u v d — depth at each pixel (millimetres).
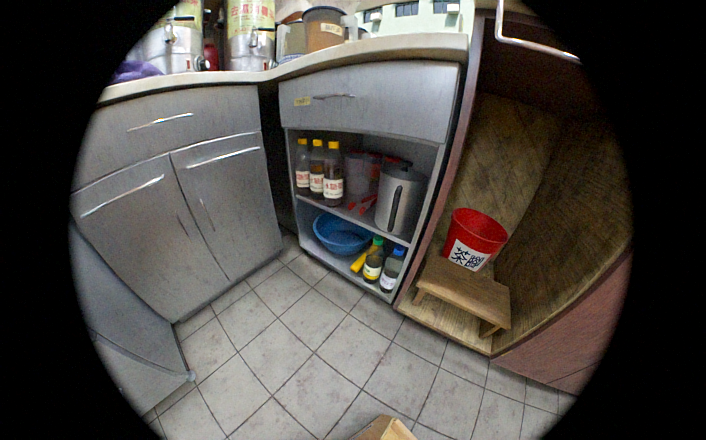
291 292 679
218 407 278
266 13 291
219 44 366
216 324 503
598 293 129
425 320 505
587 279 158
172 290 378
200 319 500
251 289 664
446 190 294
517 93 324
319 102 357
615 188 116
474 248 528
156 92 189
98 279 151
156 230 306
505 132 474
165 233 331
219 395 309
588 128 185
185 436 168
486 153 562
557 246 287
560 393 227
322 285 723
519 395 291
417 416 318
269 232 678
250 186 528
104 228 179
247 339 486
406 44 172
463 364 435
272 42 384
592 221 176
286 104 419
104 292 156
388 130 303
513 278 473
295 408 332
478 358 443
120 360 117
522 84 255
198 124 310
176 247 369
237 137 419
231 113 369
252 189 540
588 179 198
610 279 109
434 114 239
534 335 252
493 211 645
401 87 245
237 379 366
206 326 485
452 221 616
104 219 176
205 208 391
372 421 312
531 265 389
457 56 159
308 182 592
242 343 470
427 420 304
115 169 175
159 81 170
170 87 199
